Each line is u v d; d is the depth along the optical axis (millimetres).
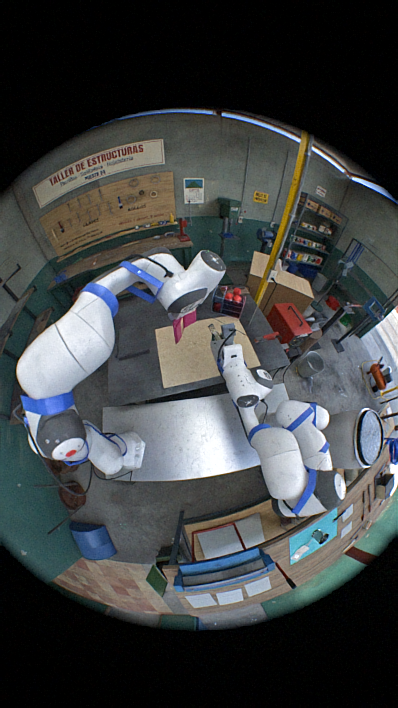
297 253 2085
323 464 284
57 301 1659
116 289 256
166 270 260
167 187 1113
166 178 979
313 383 1696
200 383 832
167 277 275
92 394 1659
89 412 1562
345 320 2109
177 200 1343
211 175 1008
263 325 1009
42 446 143
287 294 1543
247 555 358
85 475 1232
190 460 721
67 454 174
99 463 381
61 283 1430
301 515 201
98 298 200
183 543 946
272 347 930
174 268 277
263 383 439
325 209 1084
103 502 1113
